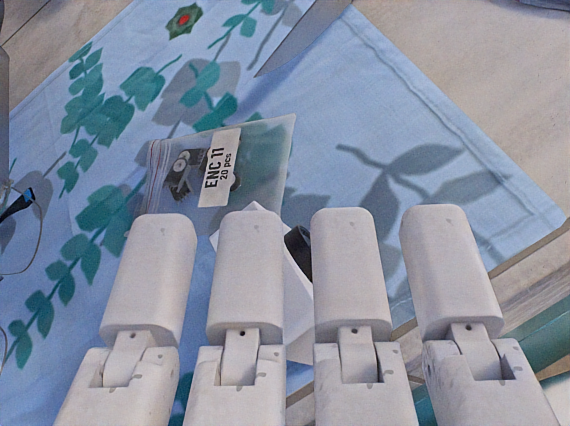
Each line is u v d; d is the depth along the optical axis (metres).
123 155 0.267
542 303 0.183
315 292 0.086
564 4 0.175
